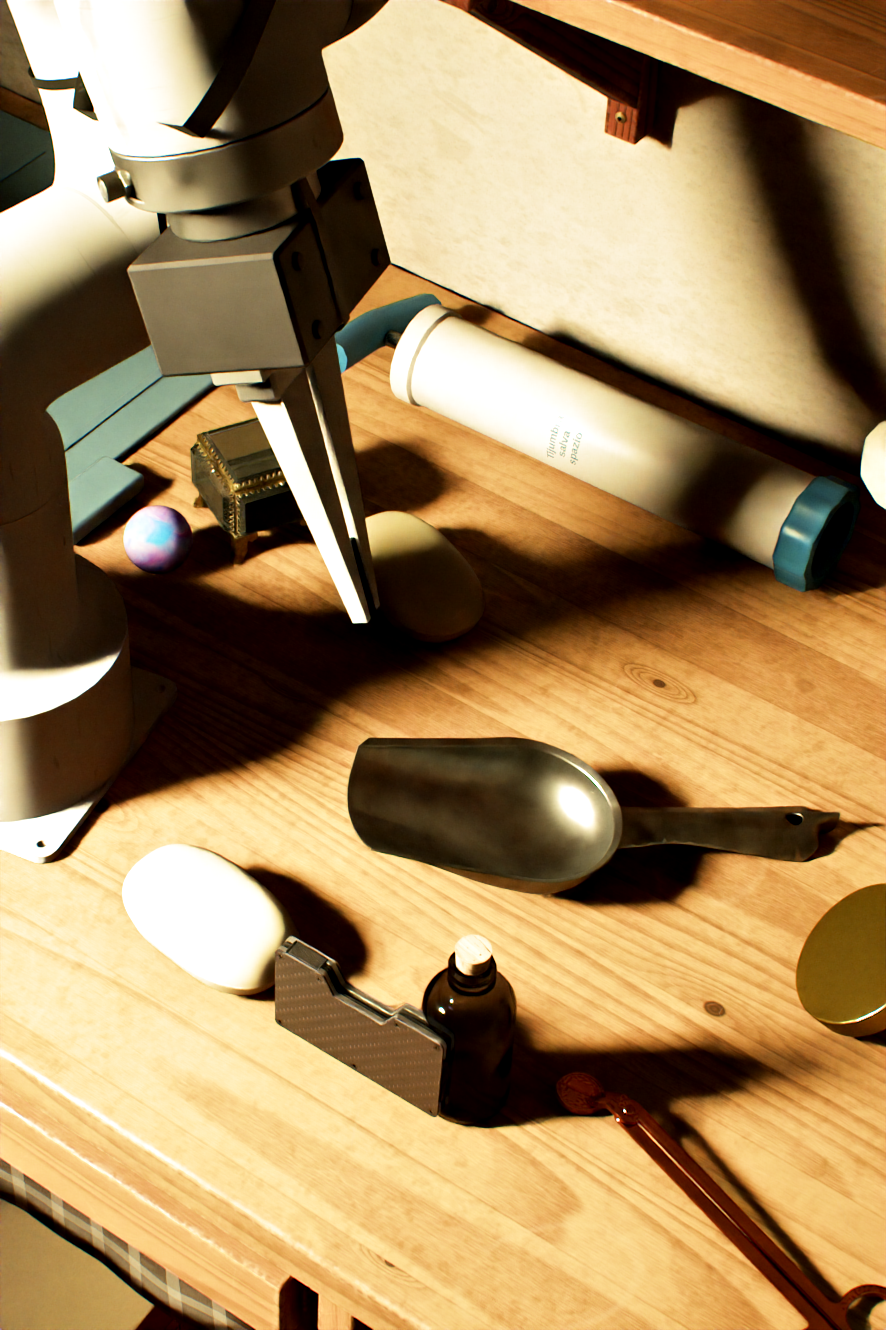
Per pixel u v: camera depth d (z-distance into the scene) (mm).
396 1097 1096
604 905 1175
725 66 1039
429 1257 1041
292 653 1284
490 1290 1031
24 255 1044
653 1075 1109
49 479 1094
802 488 1303
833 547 1337
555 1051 1116
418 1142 1080
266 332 841
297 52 817
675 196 1362
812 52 1030
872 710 1270
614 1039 1122
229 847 1192
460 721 1255
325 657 1283
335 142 841
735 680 1282
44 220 1058
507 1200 1061
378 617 1304
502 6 1145
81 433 1389
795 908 1178
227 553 1334
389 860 1190
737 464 1316
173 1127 1081
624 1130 1088
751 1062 1115
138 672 1263
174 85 802
